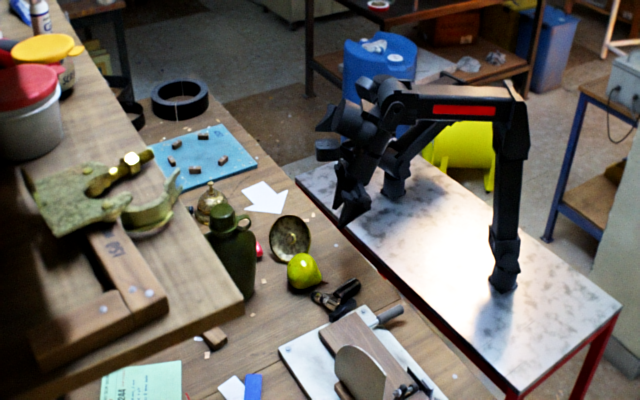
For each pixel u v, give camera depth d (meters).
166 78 3.941
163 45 4.396
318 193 1.614
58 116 0.660
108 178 0.591
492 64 3.601
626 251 1.942
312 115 3.557
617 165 2.747
